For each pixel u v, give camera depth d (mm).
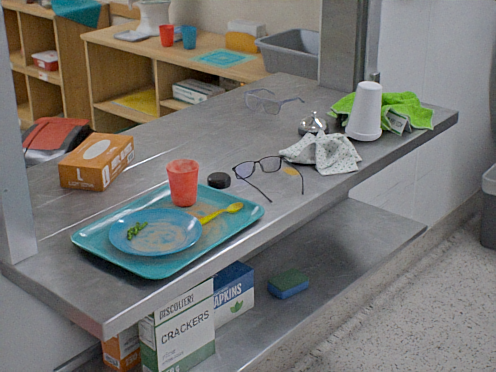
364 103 1919
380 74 2403
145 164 1850
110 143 1819
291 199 1665
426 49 2599
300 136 1998
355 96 1945
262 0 3350
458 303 2815
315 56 2762
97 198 1686
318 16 3170
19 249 1437
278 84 2397
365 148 1917
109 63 3769
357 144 1941
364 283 2715
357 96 1931
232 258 1494
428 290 2896
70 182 1726
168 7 3580
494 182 3021
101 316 1280
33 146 3048
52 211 1633
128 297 1330
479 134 3186
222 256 1467
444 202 3093
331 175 1774
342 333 2655
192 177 1599
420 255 3040
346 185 1767
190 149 1931
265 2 3342
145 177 1782
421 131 2015
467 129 3071
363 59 2277
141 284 1367
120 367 1658
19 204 1409
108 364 1687
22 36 4114
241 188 1719
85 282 1376
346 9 2216
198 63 3144
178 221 1564
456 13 2705
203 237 1511
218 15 3563
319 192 1694
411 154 2734
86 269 1417
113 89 3835
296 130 2037
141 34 3564
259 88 2365
